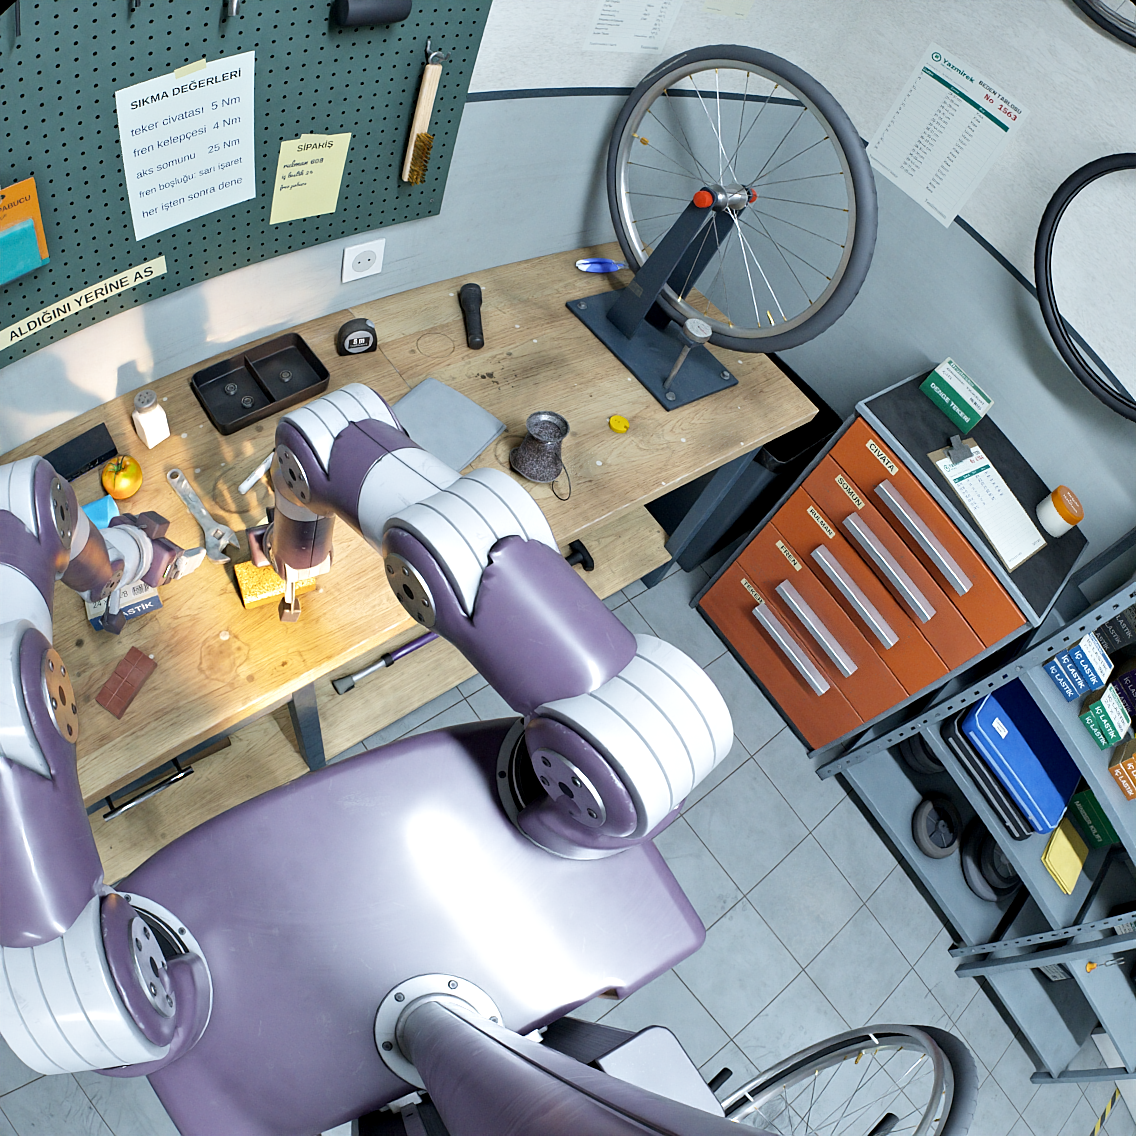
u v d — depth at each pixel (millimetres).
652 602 2254
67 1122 1074
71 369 955
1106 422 1354
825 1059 1052
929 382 1526
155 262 893
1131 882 1681
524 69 1023
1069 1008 1790
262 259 1043
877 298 1720
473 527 441
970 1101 665
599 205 1501
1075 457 1467
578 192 1420
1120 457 1360
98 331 939
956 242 1451
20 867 263
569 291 1504
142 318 988
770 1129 1557
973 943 1841
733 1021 1700
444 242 1324
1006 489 1474
